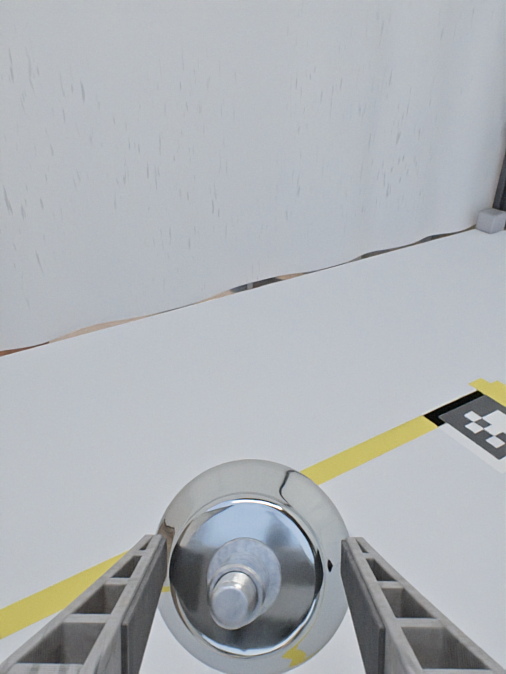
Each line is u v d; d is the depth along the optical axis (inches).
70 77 17.27
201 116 19.98
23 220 18.25
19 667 2.86
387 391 17.92
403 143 25.88
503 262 27.18
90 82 17.53
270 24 20.05
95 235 19.99
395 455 15.34
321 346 20.31
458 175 29.06
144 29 17.58
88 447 15.58
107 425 16.41
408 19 23.00
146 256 21.15
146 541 4.70
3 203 17.64
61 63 17.00
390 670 3.22
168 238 21.28
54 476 14.61
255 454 15.35
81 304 20.98
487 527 13.21
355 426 16.40
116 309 21.72
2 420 16.59
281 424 16.47
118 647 3.31
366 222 27.15
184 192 20.82
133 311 22.03
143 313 22.26
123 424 16.45
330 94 22.34
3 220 17.86
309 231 25.09
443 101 26.23
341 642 10.79
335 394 17.77
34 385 18.14
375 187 26.46
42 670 2.84
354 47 22.00
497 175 31.22
